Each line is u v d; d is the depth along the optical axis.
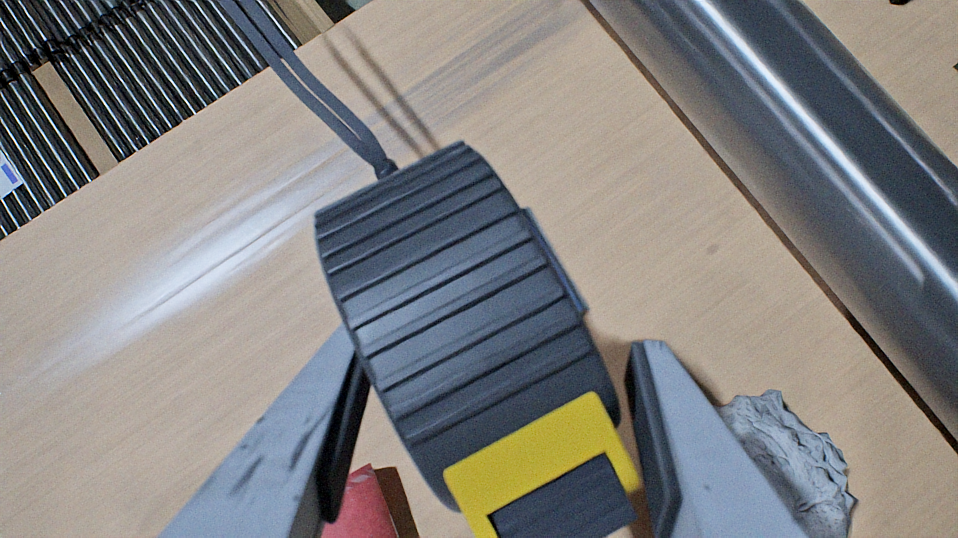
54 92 1.021
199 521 0.074
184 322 0.260
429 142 0.274
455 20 0.286
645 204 0.264
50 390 0.256
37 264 0.268
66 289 0.265
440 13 0.287
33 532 0.244
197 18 1.032
